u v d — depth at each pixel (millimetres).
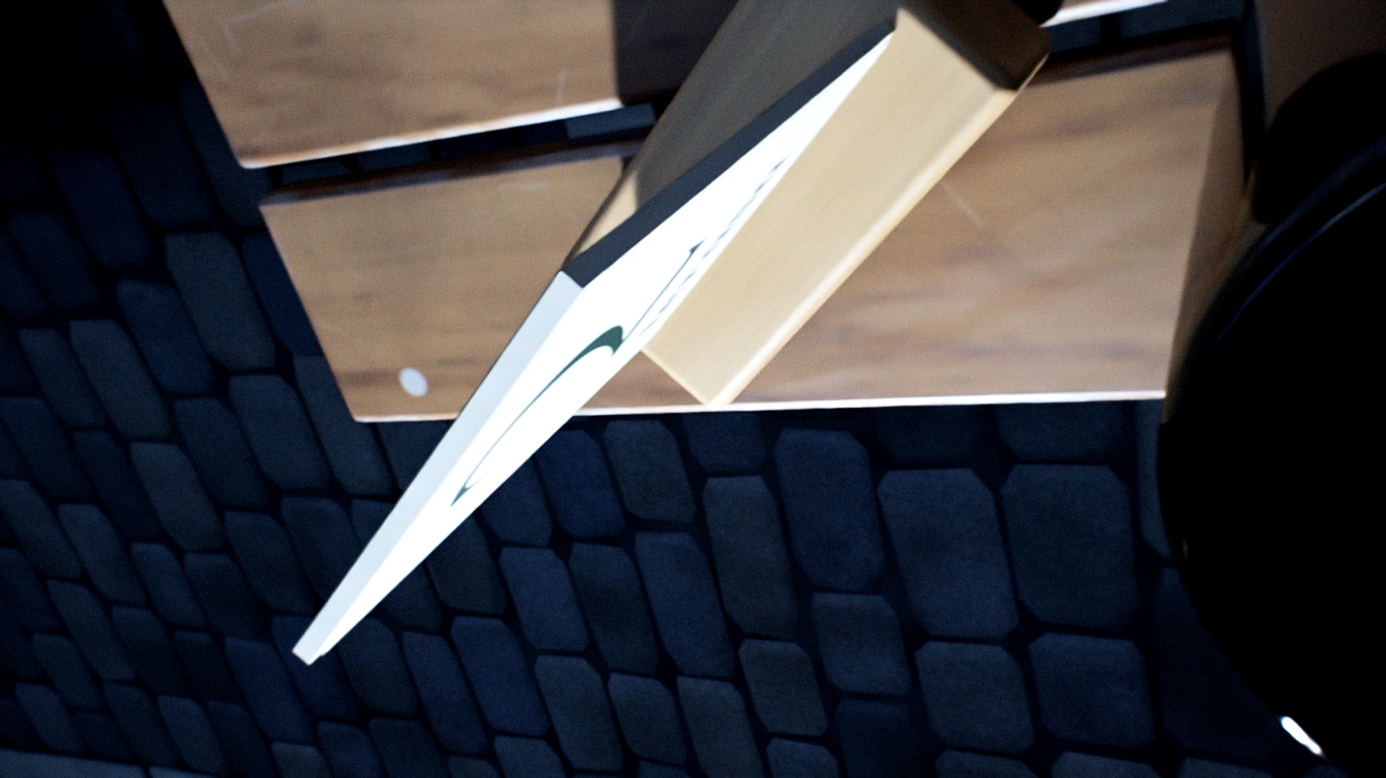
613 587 1365
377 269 273
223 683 1812
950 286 215
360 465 1446
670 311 203
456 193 253
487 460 134
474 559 1441
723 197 136
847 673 1271
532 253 252
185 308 1450
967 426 1065
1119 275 202
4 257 1533
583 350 132
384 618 1587
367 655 1631
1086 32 873
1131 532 1055
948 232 210
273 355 1425
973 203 206
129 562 1771
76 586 1860
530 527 1378
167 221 1380
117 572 1786
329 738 1770
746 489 1211
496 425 116
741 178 137
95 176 1389
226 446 1537
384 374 289
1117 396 212
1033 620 1145
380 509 1475
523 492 1353
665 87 220
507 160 245
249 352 1430
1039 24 189
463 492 139
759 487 1204
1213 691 1094
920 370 226
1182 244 195
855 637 1242
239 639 1753
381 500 1474
